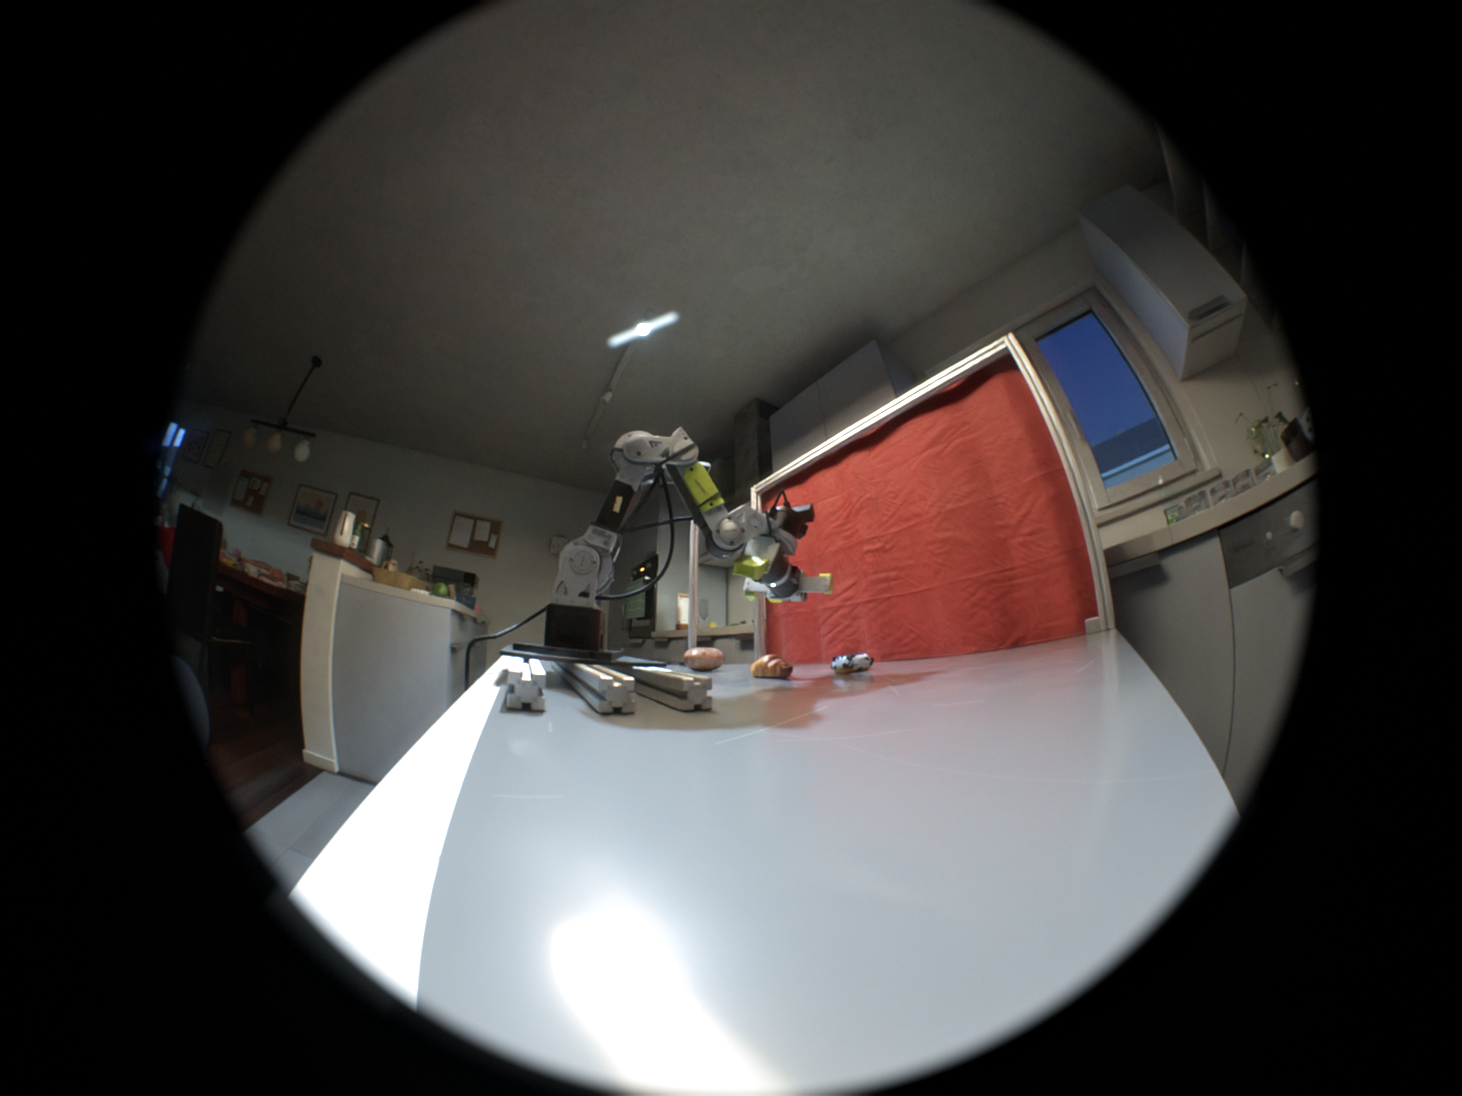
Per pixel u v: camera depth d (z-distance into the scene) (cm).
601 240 118.6
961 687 26.6
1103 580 38.0
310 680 58.6
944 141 63.1
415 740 85.3
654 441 54.6
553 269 128.4
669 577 251.7
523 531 315.3
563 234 111.1
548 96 45.8
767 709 28.3
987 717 15.1
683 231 119.6
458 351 163.2
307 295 66.0
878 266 132.8
